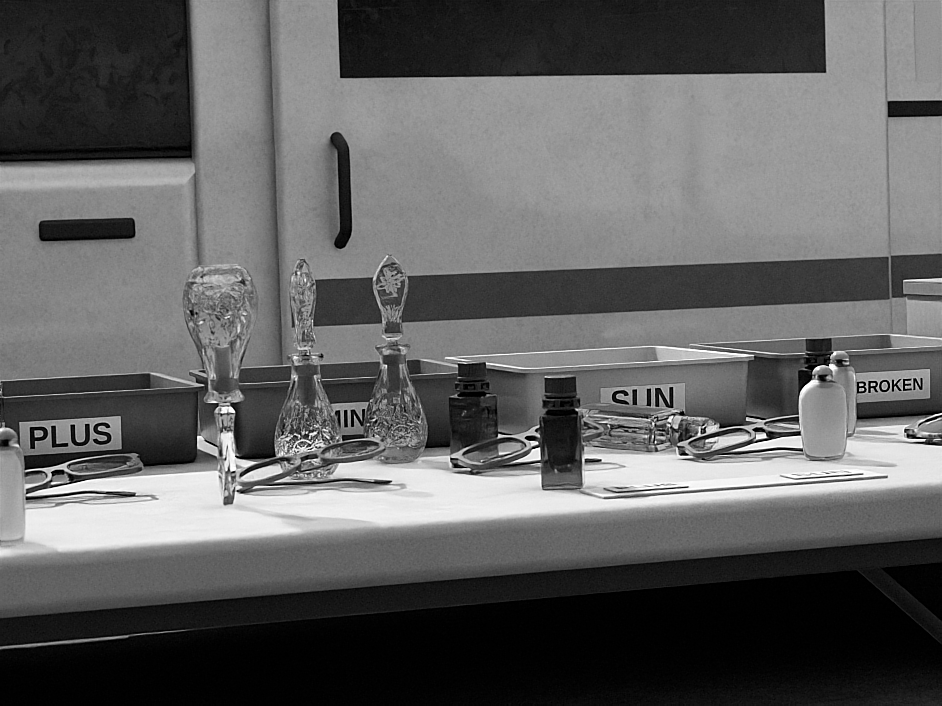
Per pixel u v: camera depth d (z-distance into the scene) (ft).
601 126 12.939
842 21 13.398
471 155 12.697
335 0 12.404
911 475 5.780
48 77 12.240
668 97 13.064
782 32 13.271
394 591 5.317
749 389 7.505
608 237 12.985
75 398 6.515
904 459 6.149
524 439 6.212
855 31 13.429
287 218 12.377
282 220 12.384
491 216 12.752
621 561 5.367
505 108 12.749
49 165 12.238
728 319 13.251
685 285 13.149
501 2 12.707
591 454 6.538
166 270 12.379
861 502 5.555
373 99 12.499
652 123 13.039
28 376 12.166
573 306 12.932
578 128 12.895
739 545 5.456
